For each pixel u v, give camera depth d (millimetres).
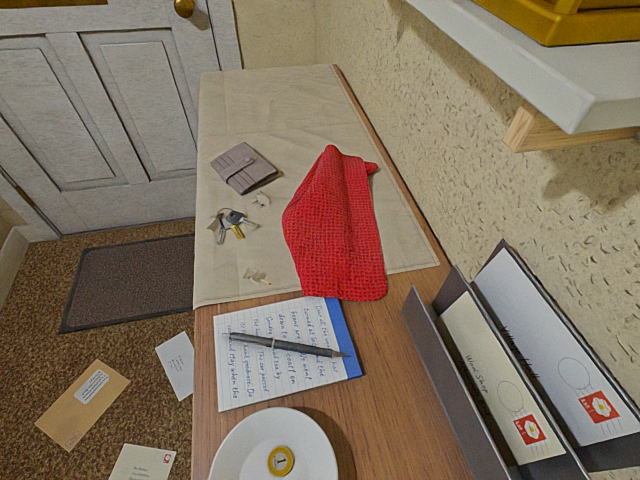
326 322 384
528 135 197
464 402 290
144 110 1157
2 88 1016
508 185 337
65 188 1329
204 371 353
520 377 274
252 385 338
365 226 486
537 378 295
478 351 312
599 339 265
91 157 1246
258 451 302
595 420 252
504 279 323
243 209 507
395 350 373
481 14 199
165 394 1079
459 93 392
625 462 242
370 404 336
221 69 1099
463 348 329
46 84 1033
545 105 158
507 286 320
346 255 441
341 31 798
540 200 301
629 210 229
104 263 1391
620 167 230
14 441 987
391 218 502
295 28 1053
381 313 401
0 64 969
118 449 980
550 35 163
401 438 318
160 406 1056
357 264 441
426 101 467
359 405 335
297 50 1104
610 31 167
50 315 1246
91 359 1145
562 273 290
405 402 338
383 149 616
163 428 1017
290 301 400
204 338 376
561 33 163
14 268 1353
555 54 163
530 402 265
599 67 154
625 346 246
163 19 965
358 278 428
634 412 229
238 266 440
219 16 974
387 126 614
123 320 1230
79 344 1178
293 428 307
